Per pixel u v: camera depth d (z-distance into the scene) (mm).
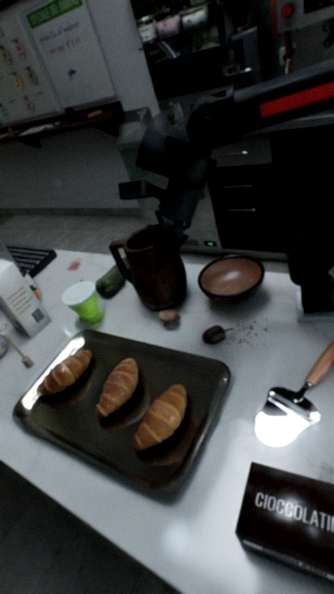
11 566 1384
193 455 538
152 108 2590
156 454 574
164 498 522
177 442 579
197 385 652
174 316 773
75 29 2462
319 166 1720
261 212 2060
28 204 4293
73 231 3642
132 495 539
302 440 526
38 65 2827
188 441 574
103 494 554
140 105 2623
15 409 718
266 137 1757
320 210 579
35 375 807
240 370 653
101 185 3415
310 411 550
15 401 764
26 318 886
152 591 1192
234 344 704
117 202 3460
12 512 1548
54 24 2519
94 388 720
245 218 2146
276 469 451
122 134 2884
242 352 683
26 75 2953
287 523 404
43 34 2616
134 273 796
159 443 569
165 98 2475
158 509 513
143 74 2450
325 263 603
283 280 801
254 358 664
